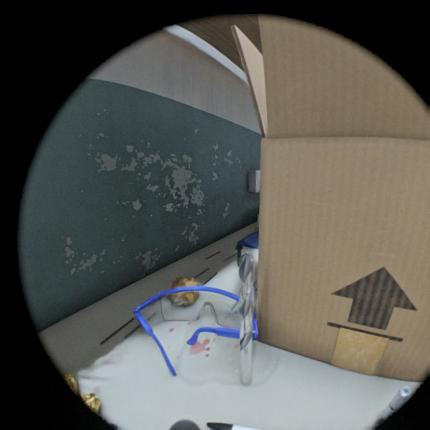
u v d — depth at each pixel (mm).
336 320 198
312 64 131
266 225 201
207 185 579
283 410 171
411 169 135
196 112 489
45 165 235
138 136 364
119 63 288
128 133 344
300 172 172
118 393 179
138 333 264
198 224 570
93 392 173
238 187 743
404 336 171
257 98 174
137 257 408
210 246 597
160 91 383
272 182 186
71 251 291
